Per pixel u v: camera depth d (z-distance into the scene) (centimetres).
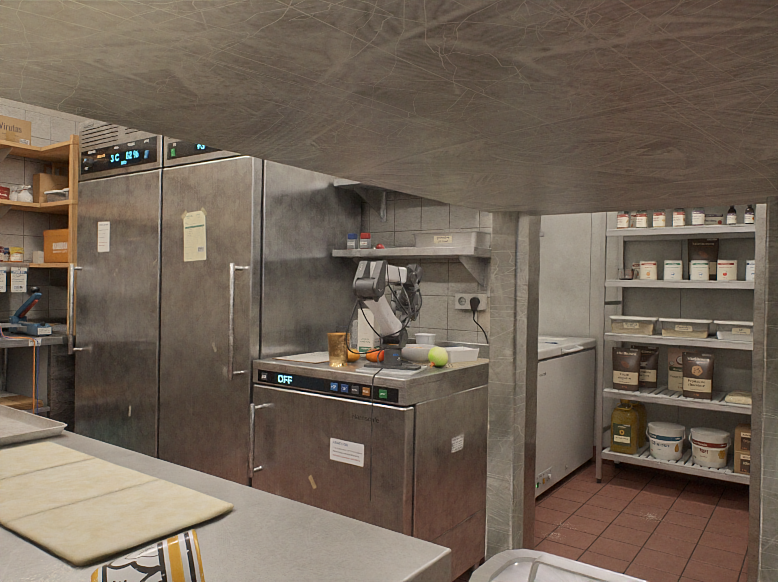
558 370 360.5
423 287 280.8
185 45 19.4
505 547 61.3
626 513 327.7
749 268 335.5
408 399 199.4
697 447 350.9
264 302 247.8
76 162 327.6
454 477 225.6
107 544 68.9
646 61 20.0
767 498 48.2
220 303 252.4
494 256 62.1
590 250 425.1
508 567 53.5
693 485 376.0
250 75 22.1
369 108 26.0
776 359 47.9
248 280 242.5
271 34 18.4
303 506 84.1
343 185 274.8
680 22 17.0
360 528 76.9
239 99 25.0
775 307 48.0
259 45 19.3
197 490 89.7
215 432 254.0
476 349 247.3
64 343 323.1
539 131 29.3
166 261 274.3
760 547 48.5
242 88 23.6
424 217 280.7
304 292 266.7
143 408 284.3
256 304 244.3
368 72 21.5
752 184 42.9
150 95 24.7
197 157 262.2
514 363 60.8
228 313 240.5
